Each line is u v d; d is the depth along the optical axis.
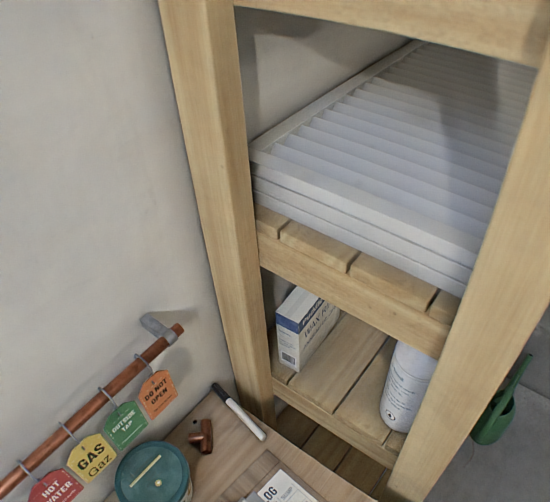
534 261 0.313
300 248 0.552
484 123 0.630
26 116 0.350
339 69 0.707
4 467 0.482
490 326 0.377
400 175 0.535
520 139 0.269
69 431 0.467
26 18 0.315
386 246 0.499
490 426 1.416
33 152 0.369
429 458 0.578
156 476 0.621
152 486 0.611
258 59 0.547
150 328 0.566
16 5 0.306
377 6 0.312
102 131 0.417
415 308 0.484
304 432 1.132
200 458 0.718
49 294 0.445
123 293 0.533
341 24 0.657
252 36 0.521
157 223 0.531
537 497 1.413
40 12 0.322
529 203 0.290
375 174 0.549
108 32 0.375
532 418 1.616
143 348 0.607
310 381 0.812
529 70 0.774
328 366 0.832
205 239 0.606
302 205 0.547
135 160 0.465
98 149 0.422
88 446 0.517
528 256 0.314
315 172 0.538
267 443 0.733
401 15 0.305
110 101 0.409
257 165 0.560
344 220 0.517
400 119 0.648
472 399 0.450
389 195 0.517
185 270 0.612
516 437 1.570
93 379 0.550
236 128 0.469
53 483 0.490
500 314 0.362
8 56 0.317
